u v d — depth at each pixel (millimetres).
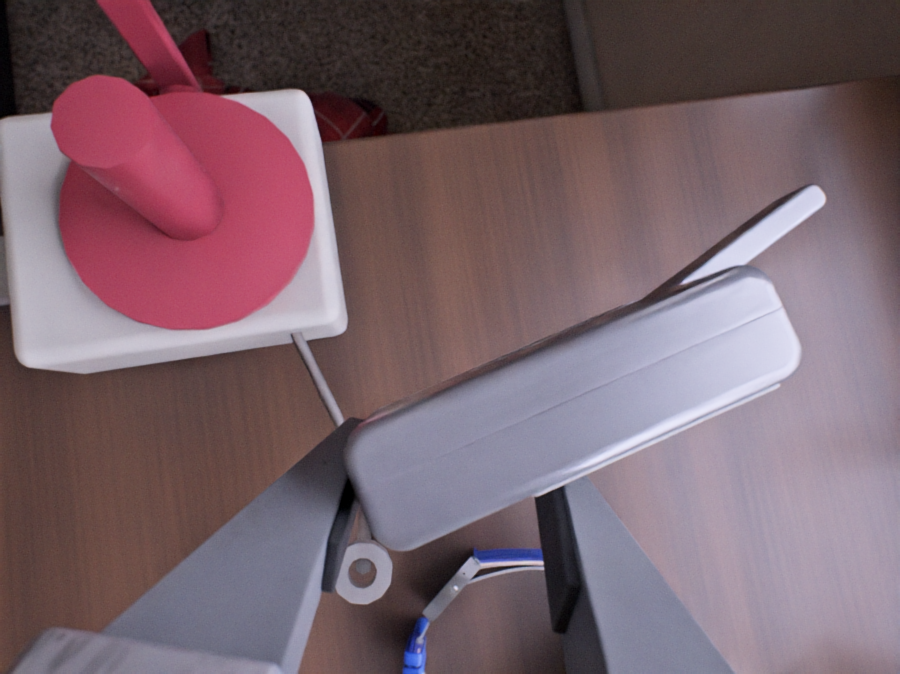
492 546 255
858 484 272
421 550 252
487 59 997
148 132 148
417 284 266
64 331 207
